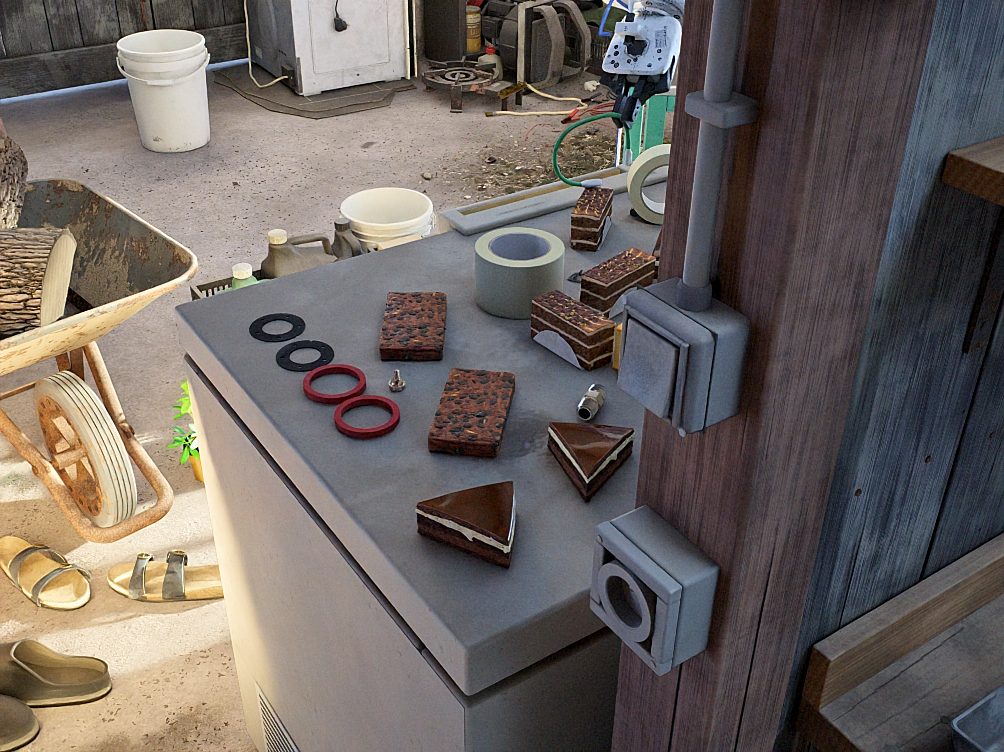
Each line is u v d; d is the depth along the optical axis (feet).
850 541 2.766
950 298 2.491
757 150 2.030
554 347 4.403
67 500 7.238
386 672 3.728
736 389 2.252
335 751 4.626
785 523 2.501
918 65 2.003
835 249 2.121
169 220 11.991
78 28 15.173
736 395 2.262
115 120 14.565
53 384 7.251
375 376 4.249
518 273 4.512
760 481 2.356
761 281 2.124
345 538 3.673
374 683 3.880
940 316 2.503
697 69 2.098
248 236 11.684
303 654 4.593
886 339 2.415
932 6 1.948
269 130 14.332
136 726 6.302
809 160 1.952
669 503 2.607
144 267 7.819
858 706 2.968
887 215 2.167
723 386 2.221
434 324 4.474
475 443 3.796
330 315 4.641
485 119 14.783
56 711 6.382
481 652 3.111
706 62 2.073
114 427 7.179
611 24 16.771
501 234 4.751
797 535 2.559
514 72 16.287
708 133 2.016
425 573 3.333
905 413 2.621
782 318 2.127
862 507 2.718
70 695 6.367
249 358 4.347
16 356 7.032
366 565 3.574
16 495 8.022
